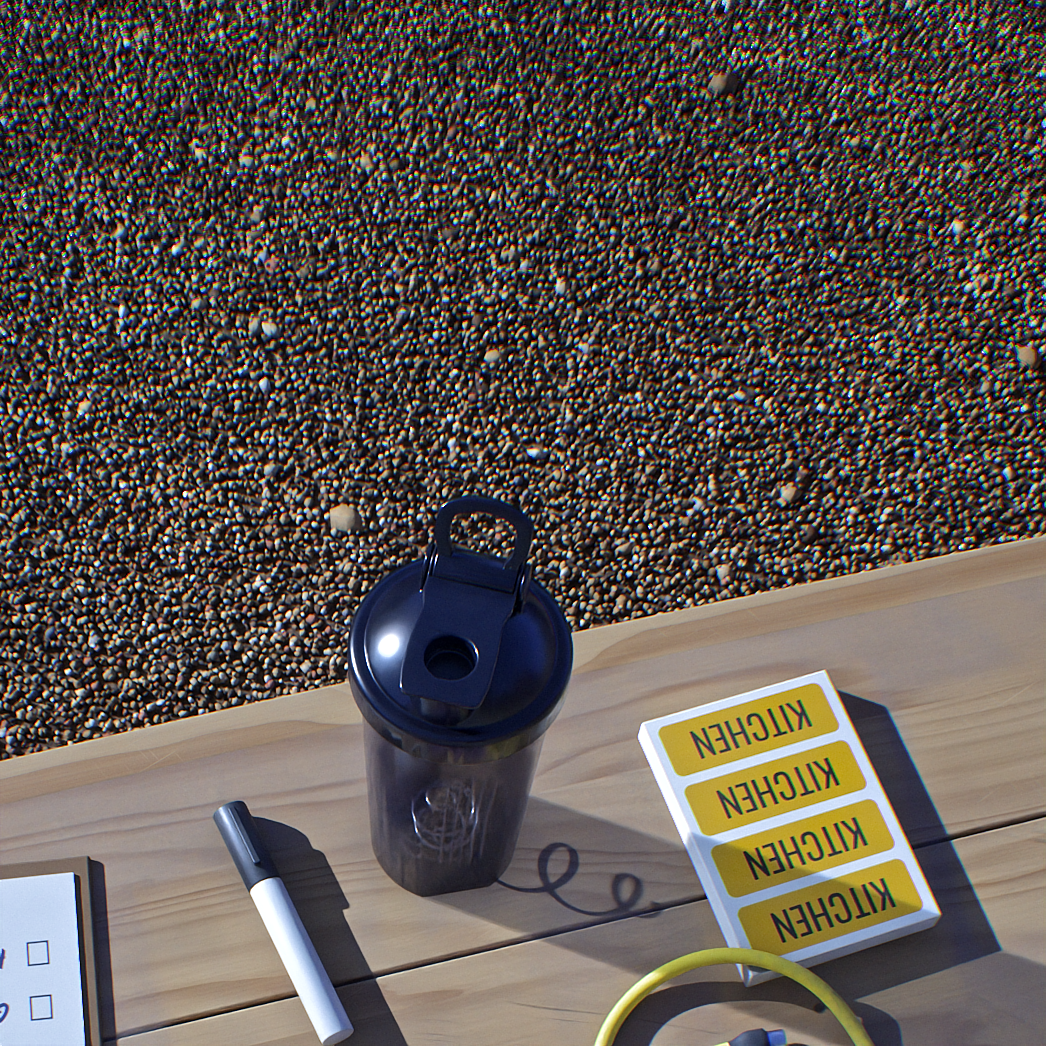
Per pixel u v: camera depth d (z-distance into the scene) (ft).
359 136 7.212
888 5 7.493
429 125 7.206
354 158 7.167
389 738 2.799
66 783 3.428
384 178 7.117
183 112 7.244
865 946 3.293
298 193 7.078
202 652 6.390
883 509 6.593
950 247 7.002
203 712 6.293
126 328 6.876
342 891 3.352
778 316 6.879
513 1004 3.277
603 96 7.282
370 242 7.016
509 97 7.289
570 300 6.899
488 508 2.690
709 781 3.367
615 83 7.320
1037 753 3.446
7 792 3.422
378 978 3.296
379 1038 3.257
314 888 3.354
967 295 6.928
